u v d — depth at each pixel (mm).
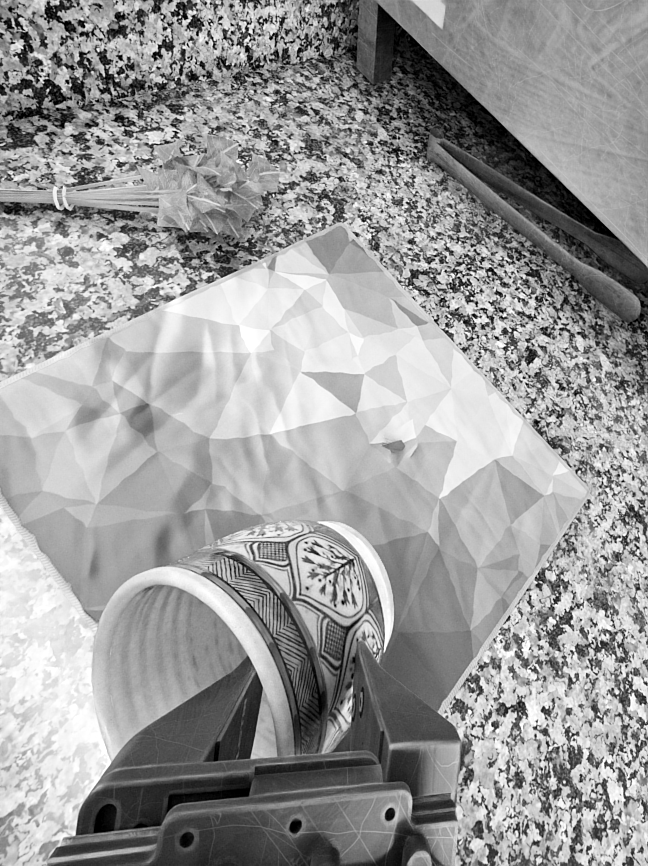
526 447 420
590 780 318
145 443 315
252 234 422
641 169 356
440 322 452
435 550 350
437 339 440
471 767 297
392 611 246
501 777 301
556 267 550
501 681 326
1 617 254
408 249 481
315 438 357
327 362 389
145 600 189
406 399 399
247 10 483
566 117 372
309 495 337
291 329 392
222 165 391
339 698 191
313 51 563
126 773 106
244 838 102
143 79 446
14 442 290
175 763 111
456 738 138
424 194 527
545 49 359
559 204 610
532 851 289
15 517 274
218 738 124
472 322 466
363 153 523
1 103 380
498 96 398
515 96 390
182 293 374
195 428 330
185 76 472
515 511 387
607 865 299
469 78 407
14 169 372
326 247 443
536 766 310
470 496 380
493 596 350
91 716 249
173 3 432
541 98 378
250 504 321
